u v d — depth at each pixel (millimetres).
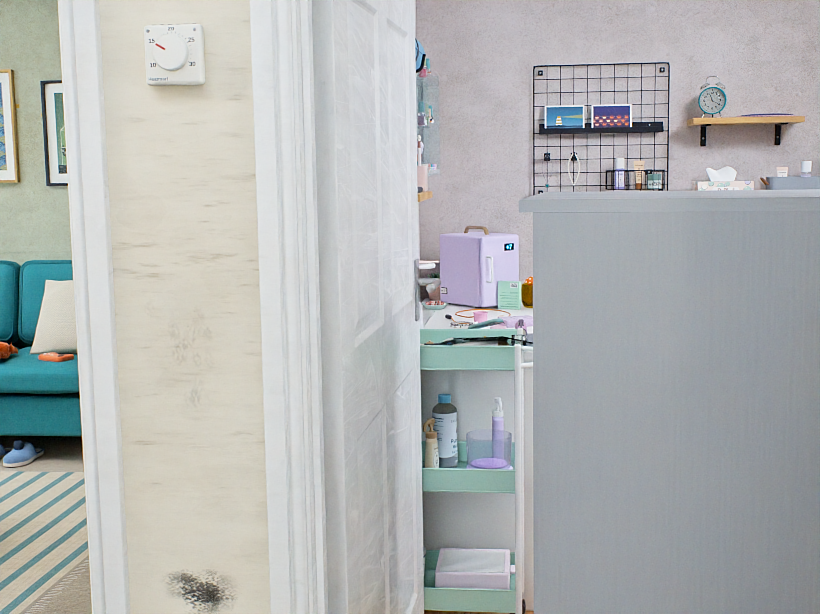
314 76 1764
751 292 1876
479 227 4016
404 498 2504
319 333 1688
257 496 1685
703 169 4112
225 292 1649
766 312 1875
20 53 5448
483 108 4179
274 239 1612
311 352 1674
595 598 2005
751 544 1931
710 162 4106
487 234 3993
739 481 1921
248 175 1622
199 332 1662
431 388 3103
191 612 1723
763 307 1875
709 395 1913
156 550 1717
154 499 1706
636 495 1964
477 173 4214
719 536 1941
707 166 4109
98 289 1655
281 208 1613
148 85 1622
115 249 1661
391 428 2316
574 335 1951
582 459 1977
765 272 1867
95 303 1658
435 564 3129
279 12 1571
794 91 4038
